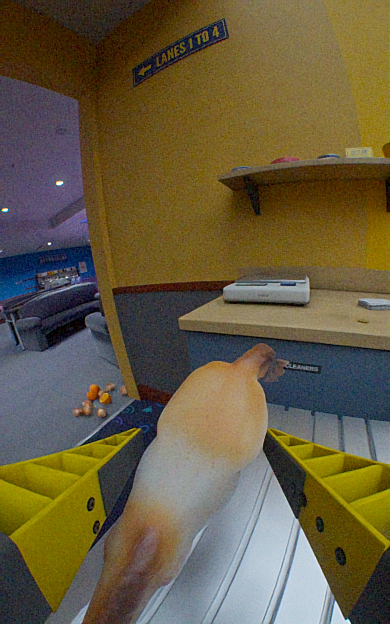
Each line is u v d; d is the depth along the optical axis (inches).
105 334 81.11
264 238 30.87
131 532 2.40
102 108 31.81
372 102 13.82
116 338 57.07
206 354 21.17
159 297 46.09
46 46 14.66
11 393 70.28
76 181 140.66
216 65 19.66
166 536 2.40
